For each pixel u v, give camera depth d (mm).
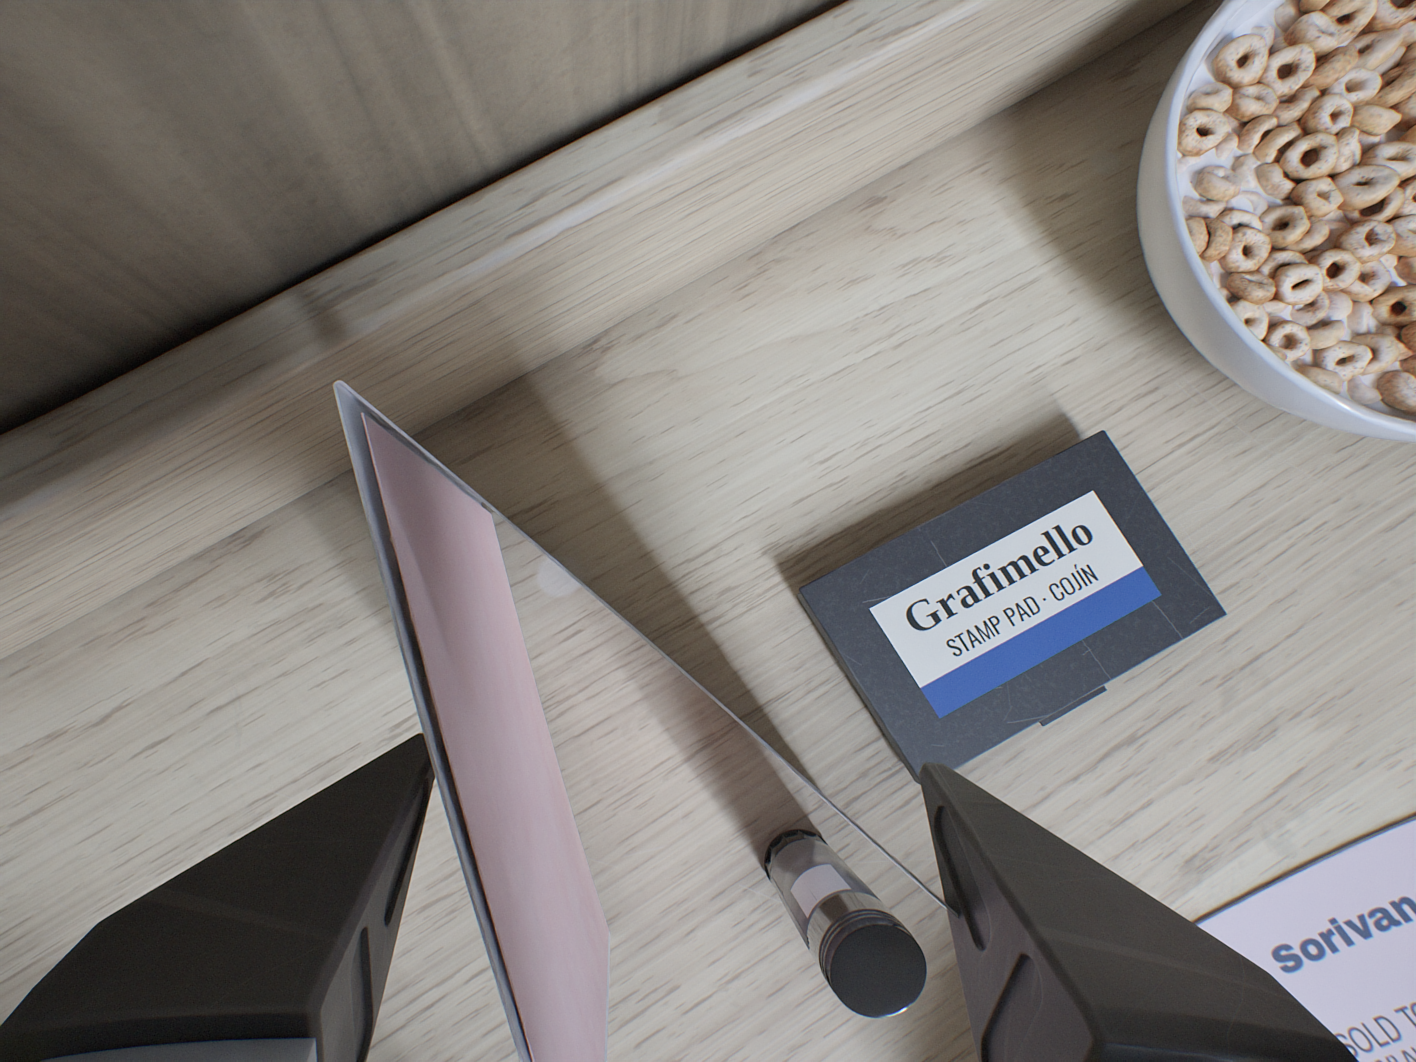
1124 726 288
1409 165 262
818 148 246
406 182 197
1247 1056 99
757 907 272
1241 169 265
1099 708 288
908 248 304
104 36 127
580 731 275
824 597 271
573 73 194
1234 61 265
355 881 110
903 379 298
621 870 271
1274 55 266
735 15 208
